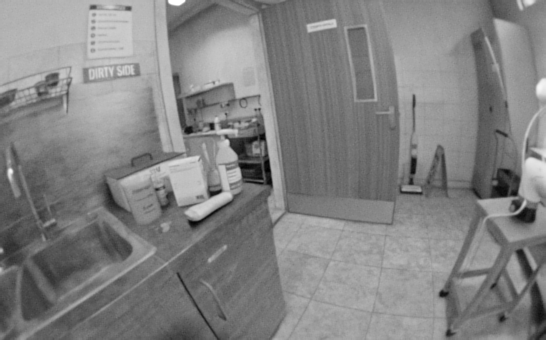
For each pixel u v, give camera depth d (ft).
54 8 1.150
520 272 1.736
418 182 7.204
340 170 5.821
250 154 10.183
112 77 2.302
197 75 11.492
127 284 0.976
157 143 3.113
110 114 2.370
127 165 2.471
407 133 6.947
